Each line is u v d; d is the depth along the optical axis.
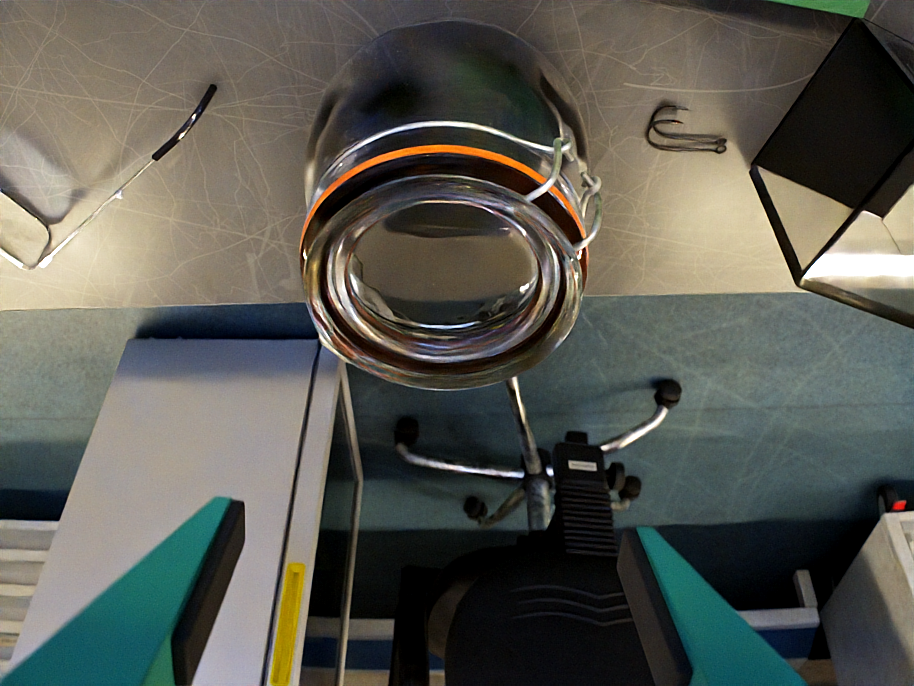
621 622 1.212
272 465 1.414
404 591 1.479
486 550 1.408
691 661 0.094
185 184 0.355
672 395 1.693
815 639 2.654
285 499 1.365
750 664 0.092
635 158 0.344
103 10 0.296
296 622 1.207
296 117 0.331
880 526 1.945
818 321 1.600
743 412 1.808
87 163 0.346
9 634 1.782
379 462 1.952
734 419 1.826
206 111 0.329
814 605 2.264
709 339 1.640
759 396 1.768
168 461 1.417
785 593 2.457
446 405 1.795
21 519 2.191
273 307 1.585
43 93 0.321
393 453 1.925
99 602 0.091
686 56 0.310
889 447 1.907
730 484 2.015
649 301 1.566
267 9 0.297
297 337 1.645
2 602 1.833
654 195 0.358
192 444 1.444
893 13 0.293
